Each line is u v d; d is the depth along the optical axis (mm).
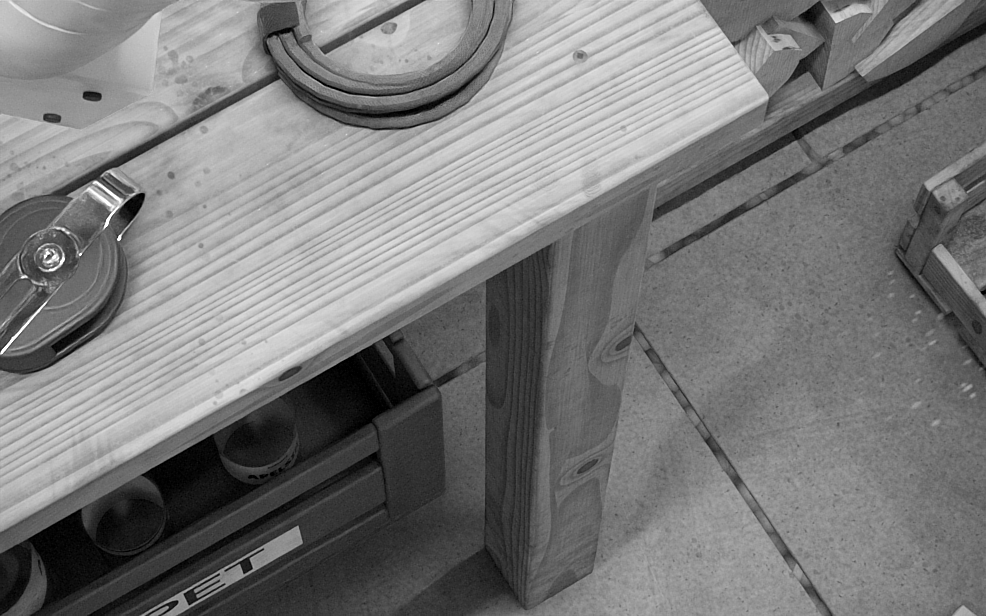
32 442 1055
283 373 1068
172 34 1119
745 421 1976
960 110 2067
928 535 1945
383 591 1930
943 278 1945
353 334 1074
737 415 1978
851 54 1937
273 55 1098
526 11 1123
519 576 1855
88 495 1064
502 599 1928
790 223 2033
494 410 1586
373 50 1116
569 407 1482
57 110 831
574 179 1095
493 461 1691
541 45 1117
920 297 2012
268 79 1118
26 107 829
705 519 1950
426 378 1735
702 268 2020
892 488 1958
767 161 2052
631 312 1384
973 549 1941
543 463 1562
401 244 1085
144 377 1065
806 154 2054
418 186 1094
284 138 1102
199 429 1070
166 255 1083
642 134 1103
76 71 792
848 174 2048
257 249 1084
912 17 1952
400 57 1115
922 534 1945
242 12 1123
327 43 1120
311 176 1096
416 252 1084
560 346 1365
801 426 1975
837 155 2055
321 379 1975
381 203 1091
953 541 1943
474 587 1931
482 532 1946
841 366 1992
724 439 1971
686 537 1945
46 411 1059
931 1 1949
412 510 1944
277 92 1109
